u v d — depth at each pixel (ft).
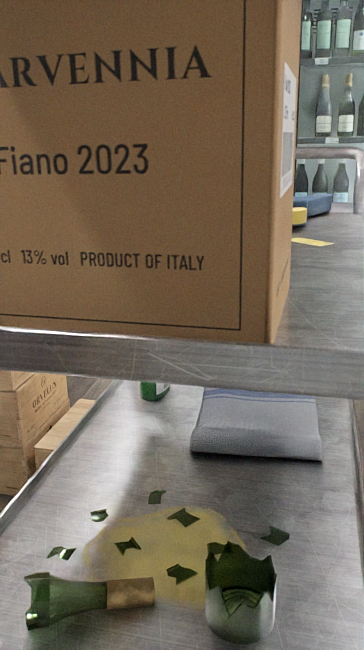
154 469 2.940
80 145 1.156
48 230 1.237
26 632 1.976
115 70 1.089
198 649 1.896
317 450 2.932
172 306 1.219
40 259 1.265
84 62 1.099
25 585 2.187
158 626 1.990
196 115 1.077
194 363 1.151
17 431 5.430
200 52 1.039
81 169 1.172
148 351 1.168
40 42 1.108
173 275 1.195
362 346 1.265
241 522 2.520
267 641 1.920
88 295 1.263
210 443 3.036
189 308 1.210
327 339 1.313
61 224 1.224
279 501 2.660
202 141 1.090
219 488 2.769
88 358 1.208
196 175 1.114
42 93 1.141
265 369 1.118
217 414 3.364
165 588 2.156
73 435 3.232
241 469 2.923
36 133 1.172
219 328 1.208
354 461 2.951
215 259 1.160
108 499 2.702
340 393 1.097
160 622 2.006
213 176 1.107
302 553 2.324
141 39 1.058
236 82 1.040
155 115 1.097
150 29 1.048
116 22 1.060
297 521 2.518
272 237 1.119
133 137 1.122
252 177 1.088
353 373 1.077
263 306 1.166
